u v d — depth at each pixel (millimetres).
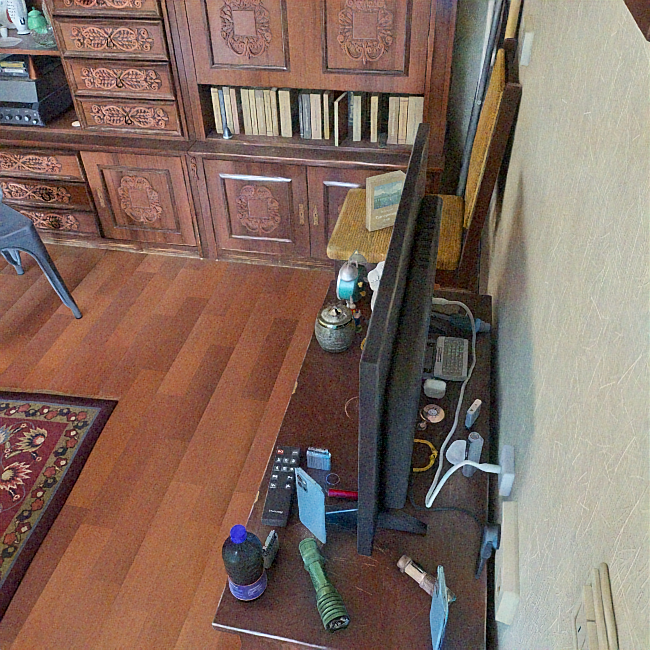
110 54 2418
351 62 2255
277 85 2366
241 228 2737
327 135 2517
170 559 1752
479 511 1127
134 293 2710
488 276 2103
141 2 2270
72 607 1656
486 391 1352
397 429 916
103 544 1794
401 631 970
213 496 1906
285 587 1030
